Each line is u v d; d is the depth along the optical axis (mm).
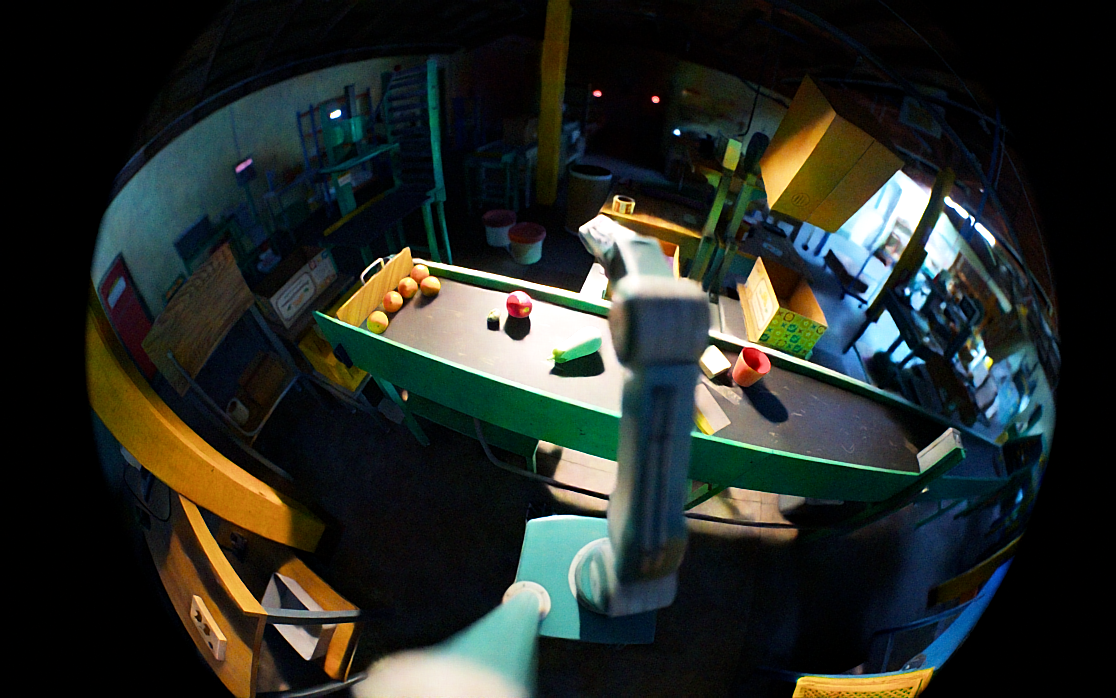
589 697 689
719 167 1255
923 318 1450
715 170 1179
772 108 3879
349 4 1043
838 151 527
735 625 903
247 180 1790
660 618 971
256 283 2241
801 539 1144
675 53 6605
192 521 216
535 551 516
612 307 323
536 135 3286
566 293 1044
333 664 438
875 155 452
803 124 589
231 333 1722
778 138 762
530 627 185
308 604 552
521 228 2547
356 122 1097
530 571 487
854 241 5079
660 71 7240
